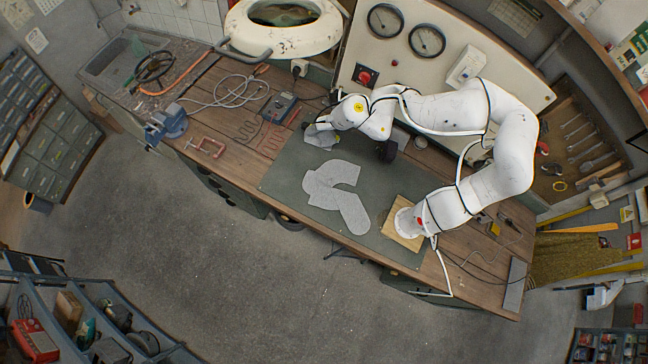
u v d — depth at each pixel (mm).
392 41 594
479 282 833
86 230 1420
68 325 699
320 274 1626
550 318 1656
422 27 496
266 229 1688
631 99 207
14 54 544
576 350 1398
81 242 1372
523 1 356
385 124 572
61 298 736
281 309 1504
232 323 1418
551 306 1709
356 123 574
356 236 840
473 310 1079
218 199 1713
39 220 1302
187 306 1405
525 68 430
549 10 323
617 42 226
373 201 896
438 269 835
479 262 865
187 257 1529
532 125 326
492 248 896
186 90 1011
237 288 1512
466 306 1094
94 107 1374
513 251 905
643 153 335
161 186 1677
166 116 781
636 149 356
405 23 523
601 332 1174
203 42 1122
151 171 1706
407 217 787
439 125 425
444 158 1022
